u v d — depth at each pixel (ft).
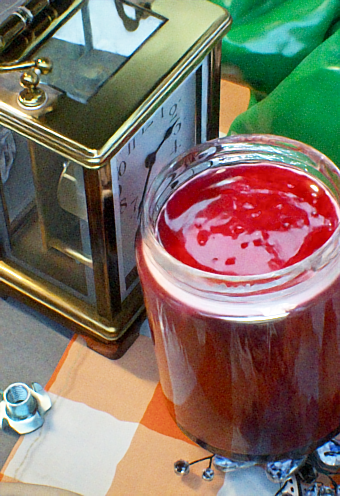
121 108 1.303
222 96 1.848
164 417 1.518
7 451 1.489
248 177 1.367
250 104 1.814
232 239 1.306
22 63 1.304
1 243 1.570
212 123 1.518
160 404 1.529
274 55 1.654
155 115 1.421
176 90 1.391
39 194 1.503
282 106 1.610
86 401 1.530
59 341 1.586
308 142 1.606
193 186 1.363
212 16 1.391
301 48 1.648
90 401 1.530
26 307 1.616
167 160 1.511
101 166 1.280
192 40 1.367
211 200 1.350
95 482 1.463
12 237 1.607
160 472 1.473
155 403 1.530
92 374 1.553
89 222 1.385
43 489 1.102
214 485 1.464
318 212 1.318
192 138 1.549
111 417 1.517
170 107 1.448
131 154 1.412
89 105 1.306
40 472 1.470
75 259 1.577
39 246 1.598
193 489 1.461
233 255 1.290
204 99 1.476
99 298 1.499
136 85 1.324
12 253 1.591
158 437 1.502
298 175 1.354
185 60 1.352
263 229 1.311
